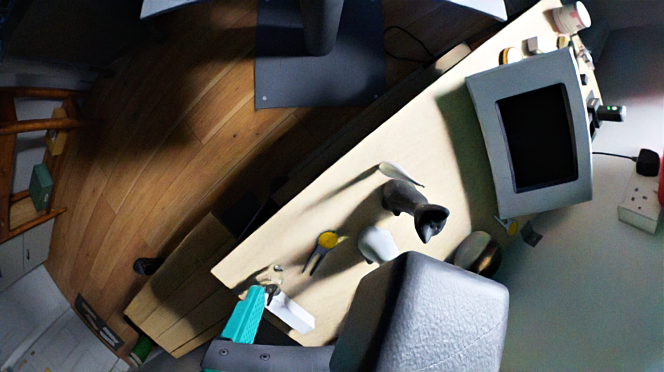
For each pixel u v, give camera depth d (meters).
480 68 0.273
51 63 0.488
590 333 0.136
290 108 1.099
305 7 0.589
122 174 1.085
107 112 0.987
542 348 0.182
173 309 0.804
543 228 0.325
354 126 0.652
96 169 1.054
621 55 0.308
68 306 1.235
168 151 1.088
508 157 0.255
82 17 0.381
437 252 0.330
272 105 1.076
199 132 1.084
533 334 0.209
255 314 0.147
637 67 0.227
